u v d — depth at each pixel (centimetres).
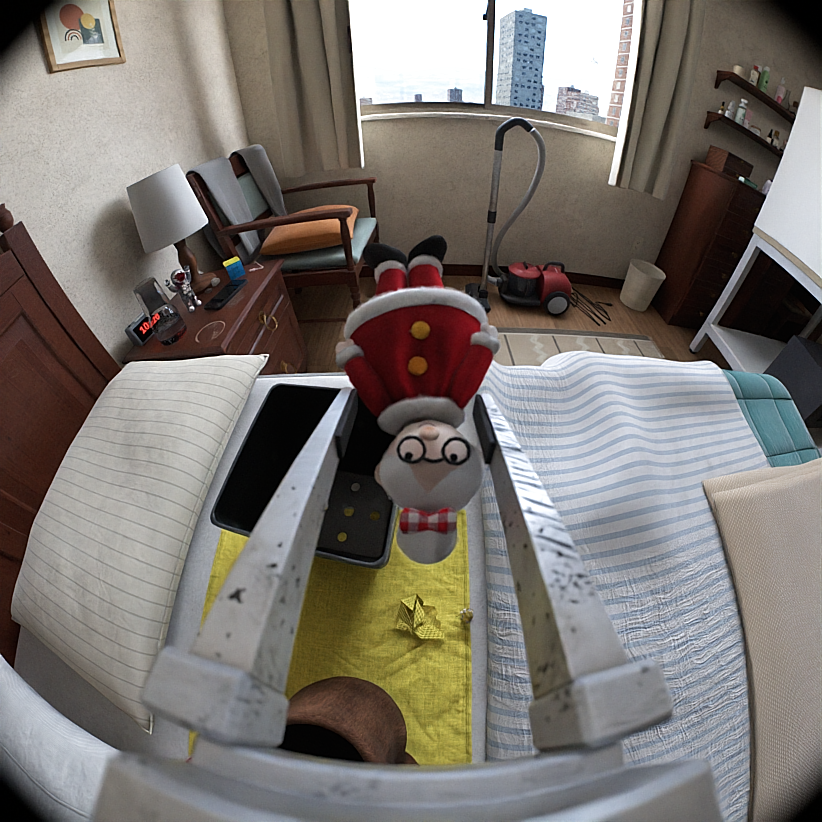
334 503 44.6
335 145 110.0
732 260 113.8
